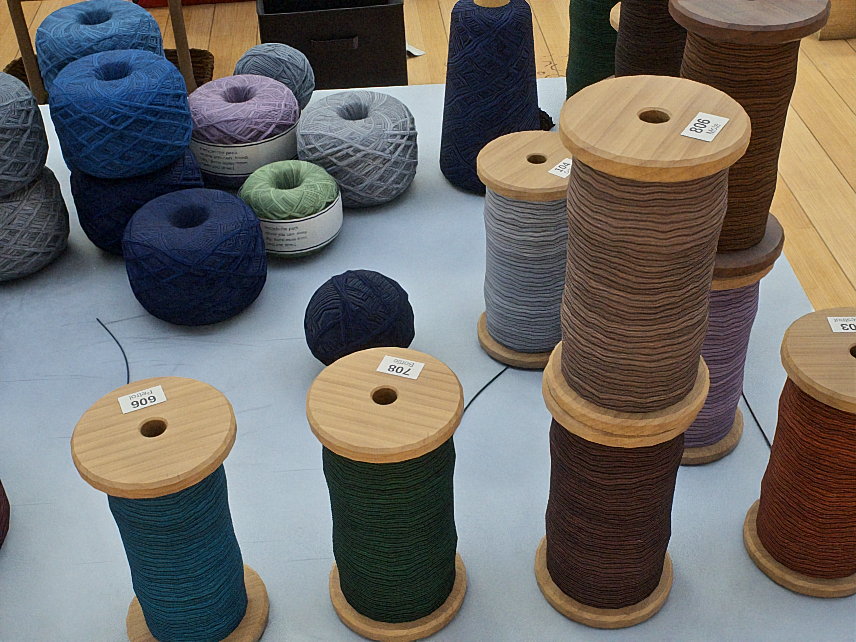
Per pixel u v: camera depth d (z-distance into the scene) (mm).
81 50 925
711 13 556
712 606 640
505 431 757
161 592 586
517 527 690
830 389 559
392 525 576
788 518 626
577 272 508
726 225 624
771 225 657
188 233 826
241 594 622
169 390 573
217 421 554
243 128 970
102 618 646
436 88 1162
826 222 2269
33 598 659
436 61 2914
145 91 851
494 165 738
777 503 631
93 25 944
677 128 466
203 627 606
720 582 653
